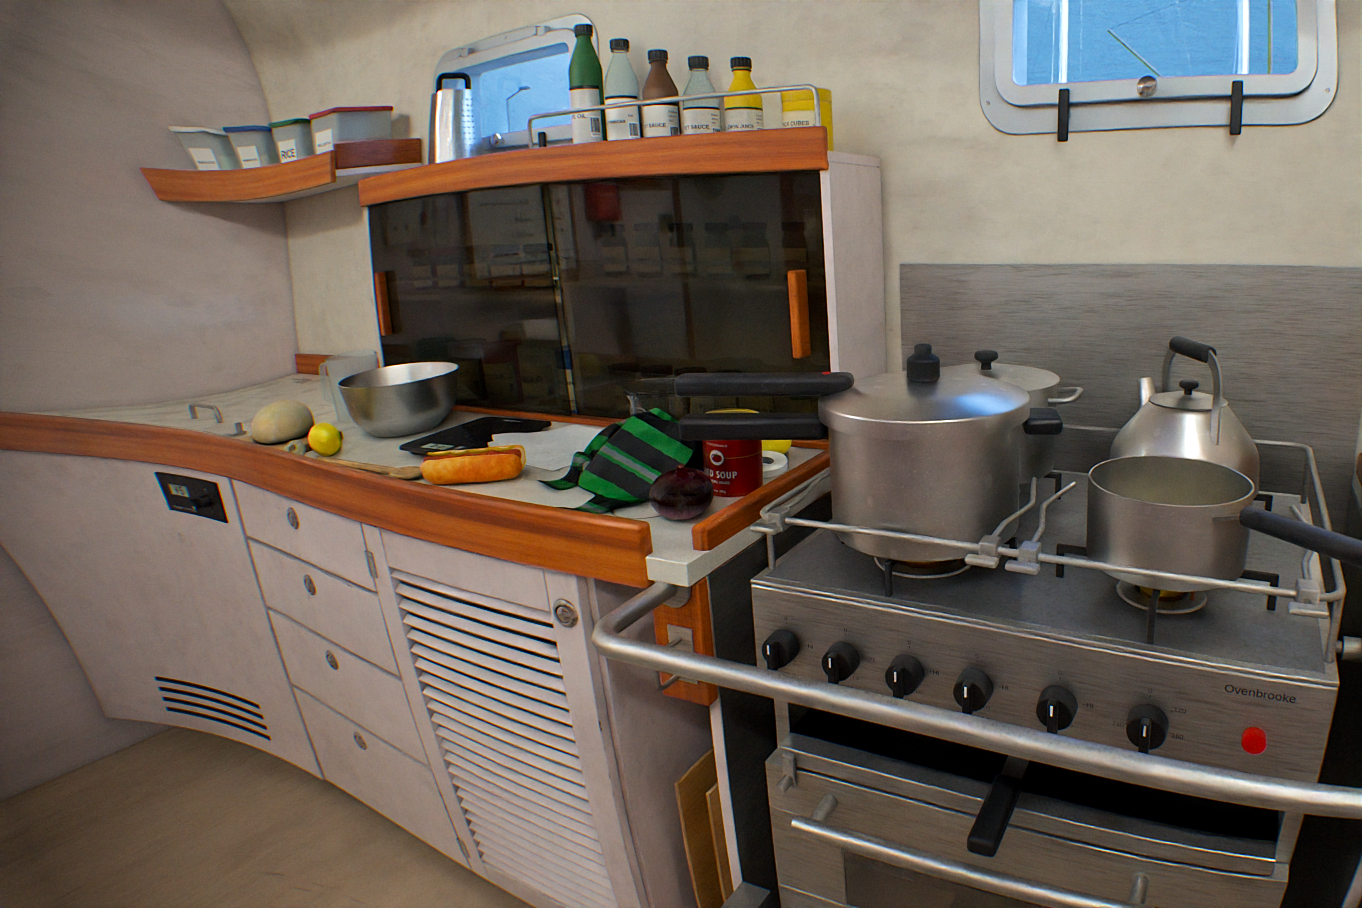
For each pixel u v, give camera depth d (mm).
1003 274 1316
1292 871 1188
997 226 1305
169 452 1387
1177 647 738
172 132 1825
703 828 1183
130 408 1745
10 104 1704
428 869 1471
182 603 1597
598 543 935
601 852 1148
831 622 862
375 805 1476
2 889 1589
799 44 1350
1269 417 1220
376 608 1212
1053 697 753
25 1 1735
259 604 1448
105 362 1756
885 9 1281
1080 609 810
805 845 968
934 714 668
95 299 1744
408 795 1378
